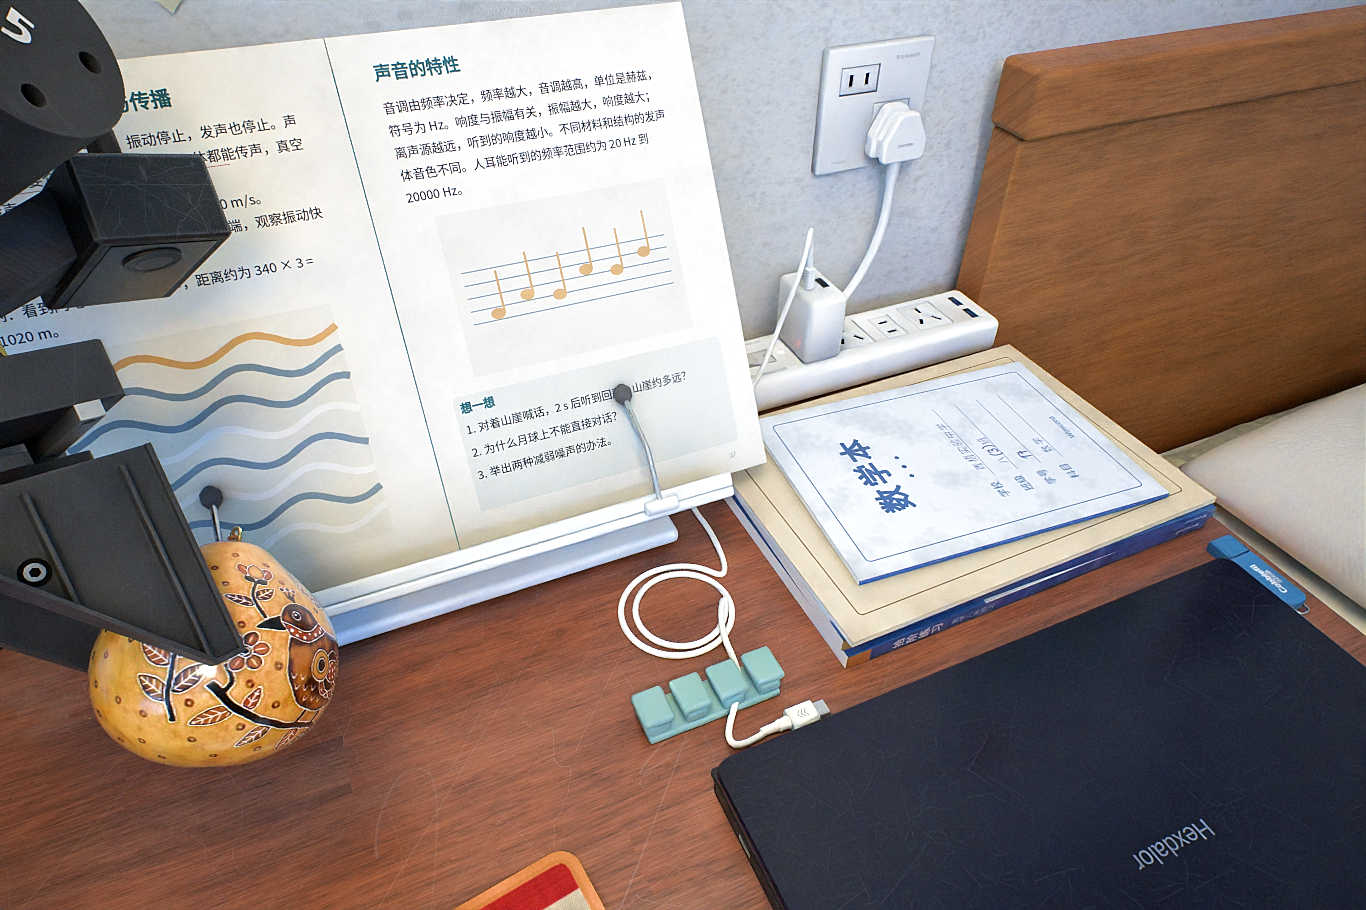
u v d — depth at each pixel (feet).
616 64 1.539
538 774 1.368
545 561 1.655
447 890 1.233
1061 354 2.656
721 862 1.267
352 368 1.449
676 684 1.430
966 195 2.360
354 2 1.516
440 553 1.538
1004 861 1.206
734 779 1.294
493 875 1.249
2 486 0.817
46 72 0.788
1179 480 1.786
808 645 1.561
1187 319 2.821
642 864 1.263
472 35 1.450
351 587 1.404
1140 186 2.351
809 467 1.787
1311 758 1.329
